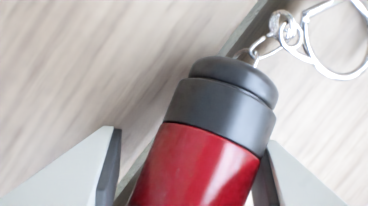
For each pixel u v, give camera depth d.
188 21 0.160
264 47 0.165
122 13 0.158
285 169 0.145
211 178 0.141
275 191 0.138
